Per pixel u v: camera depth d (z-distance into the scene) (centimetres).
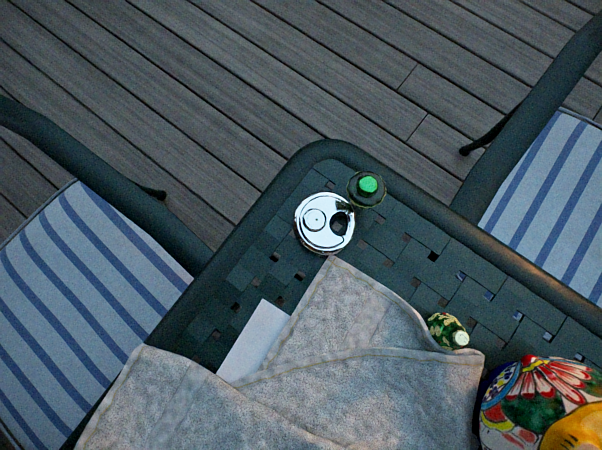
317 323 34.2
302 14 128.0
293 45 125.5
